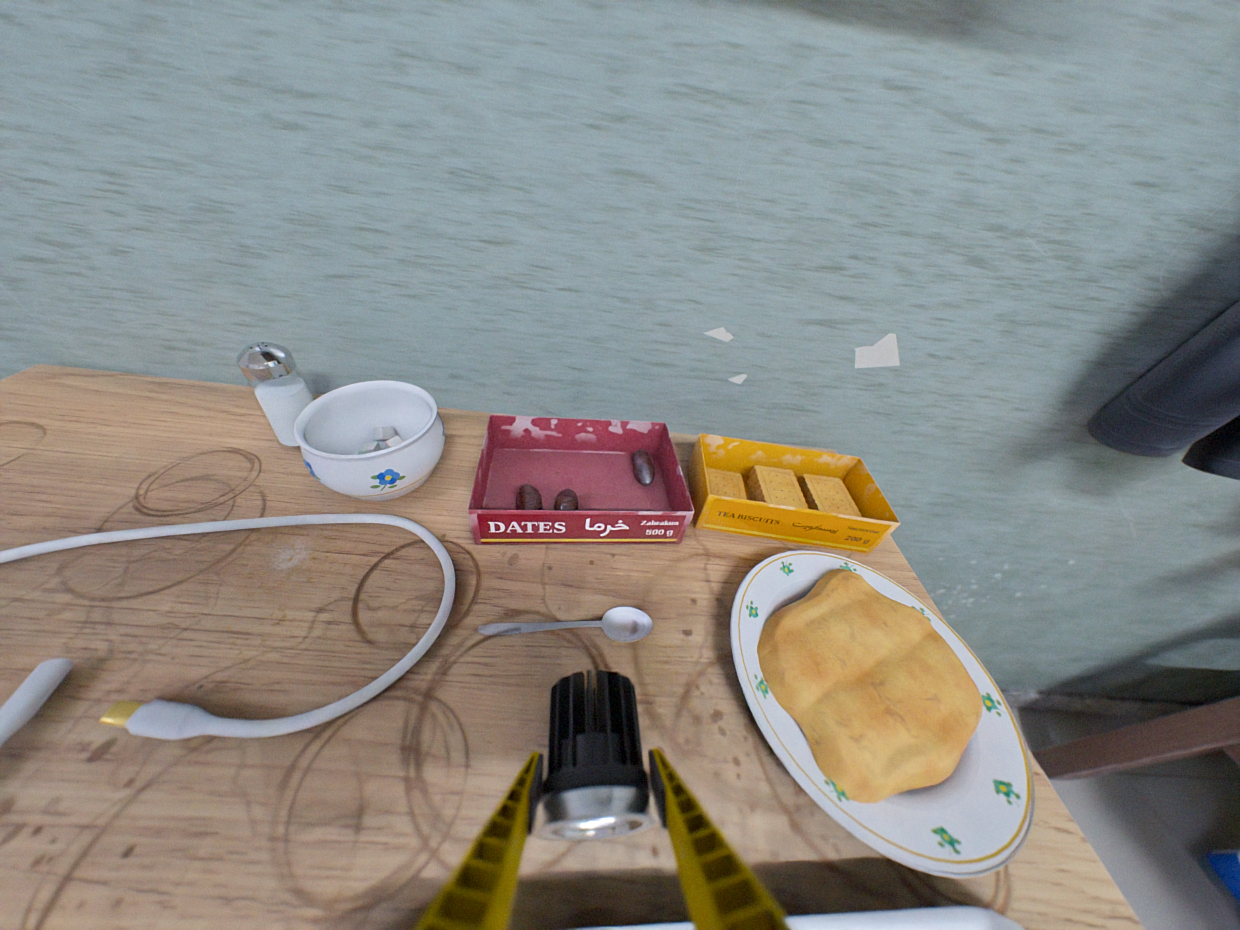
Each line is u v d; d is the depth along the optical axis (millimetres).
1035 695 896
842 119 246
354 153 263
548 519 267
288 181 274
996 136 250
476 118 250
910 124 247
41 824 159
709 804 189
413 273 314
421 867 163
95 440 310
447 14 220
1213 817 835
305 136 258
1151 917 707
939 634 244
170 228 296
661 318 335
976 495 473
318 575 250
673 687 226
